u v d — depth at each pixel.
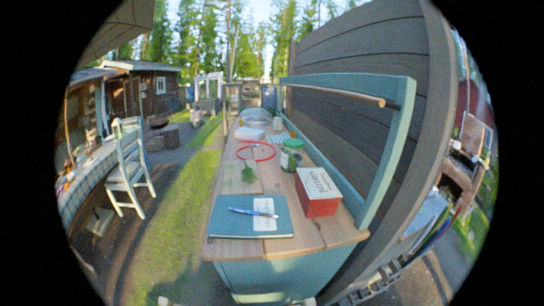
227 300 0.784
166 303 0.228
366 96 0.265
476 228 0.816
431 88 0.213
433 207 0.452
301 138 0.917
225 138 3.136
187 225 1.332
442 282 0.549
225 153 0.799
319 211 0.439
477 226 0.823
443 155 0.235
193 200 1.659
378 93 0.316
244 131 0.993
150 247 0.995
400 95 0.243
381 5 0.274
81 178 0.555
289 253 0.345
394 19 0.263
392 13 0.252
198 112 4.218
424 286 0.646
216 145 3.110
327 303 0.664
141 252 0.922
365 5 0.347
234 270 0.391
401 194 0.337
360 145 0.580
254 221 0.402
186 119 5.191
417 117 0.308
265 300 0.600
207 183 1.973
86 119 2.093
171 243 1.112
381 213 0.459
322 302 0.711
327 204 0.430
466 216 1.129
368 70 0.472
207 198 1.720
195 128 4.109
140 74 4.424
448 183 1.824
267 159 0.761
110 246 0.797
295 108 1.434
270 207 0.454
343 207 0.490
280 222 0.405
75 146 1.900
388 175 0.313
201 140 3.316
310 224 0.426
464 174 1.192
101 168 0.858
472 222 0.980
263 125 1.278
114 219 1.103
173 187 1.815
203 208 1.570
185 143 3.143
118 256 0.762
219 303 0.750
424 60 0.229
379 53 0.394
